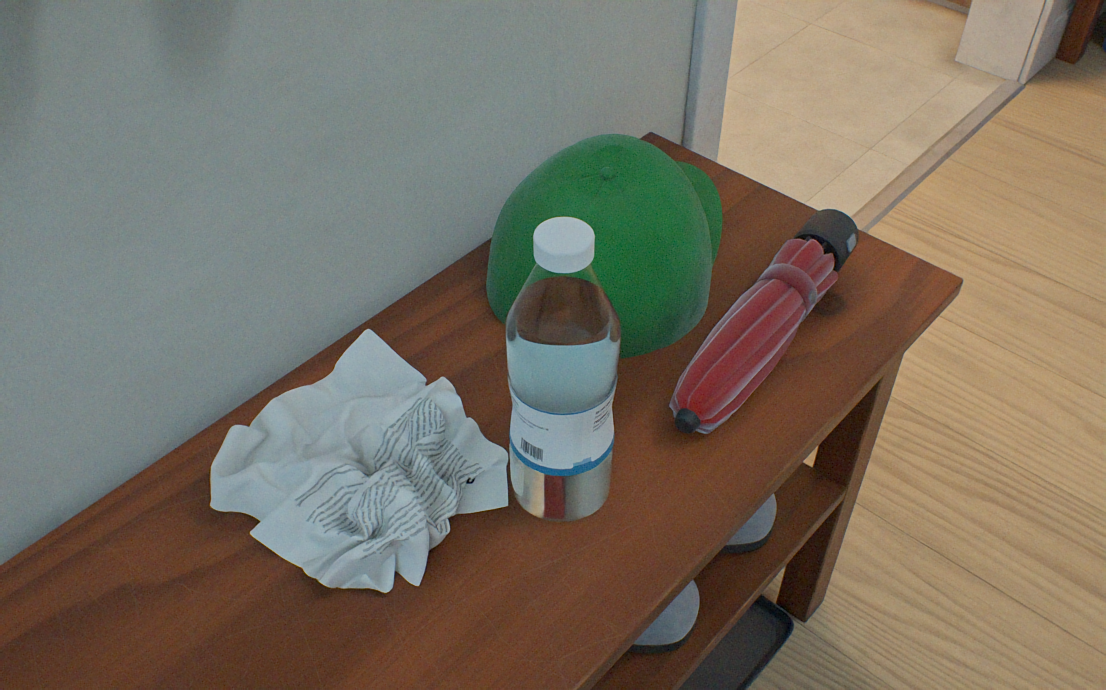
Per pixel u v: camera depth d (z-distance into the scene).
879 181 1.691
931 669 1.084
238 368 0.736
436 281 0.815
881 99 1.867
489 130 0.822
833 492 0.952
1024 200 1.656
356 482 0.645
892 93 1.882
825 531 1.012
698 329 0.777
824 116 1.827
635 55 0.927
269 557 0.634
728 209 0.881
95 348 0.635
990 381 1.376
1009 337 1.435
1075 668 1.085
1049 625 1.121
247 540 0.643
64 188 0.569
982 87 1.897
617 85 0.928
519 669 0.583
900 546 1.192
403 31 0.702
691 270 0.749
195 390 0.714
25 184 0.550
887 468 1.272
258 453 0.680
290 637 0.596
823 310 0.792
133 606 0.610
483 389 0.733
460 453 0.672
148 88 0.578
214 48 0.598
